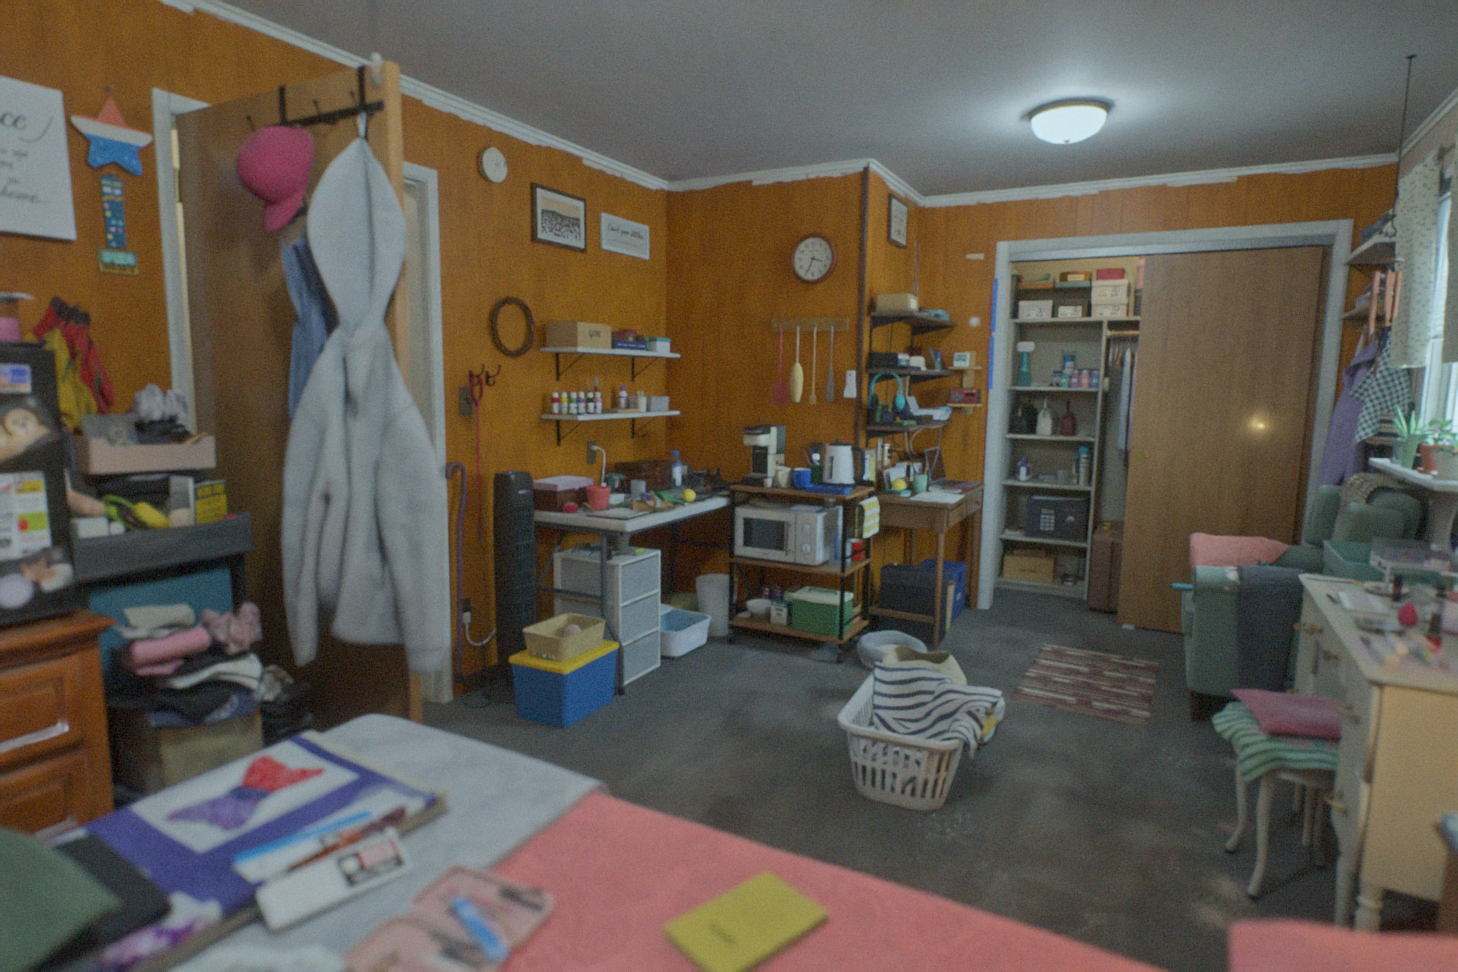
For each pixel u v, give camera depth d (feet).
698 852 4.204
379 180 5.968
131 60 7.077
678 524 14.989
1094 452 15.943
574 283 12.477
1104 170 13.175
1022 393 17.709
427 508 5.985
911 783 8.137
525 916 3.682
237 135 6.979
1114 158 12.466
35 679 5.316
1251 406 13.232
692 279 14.434
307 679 7.308
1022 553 17.187
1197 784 8.840
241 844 3.957
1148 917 6.621
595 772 8.914
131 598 6.416
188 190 7.405
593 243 12.811
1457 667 5.473
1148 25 7.834
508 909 3.708
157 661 5.964
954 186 14.400
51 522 5.464
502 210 11.052
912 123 10.916
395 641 6.310
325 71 8.661
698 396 14.625
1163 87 9.462
